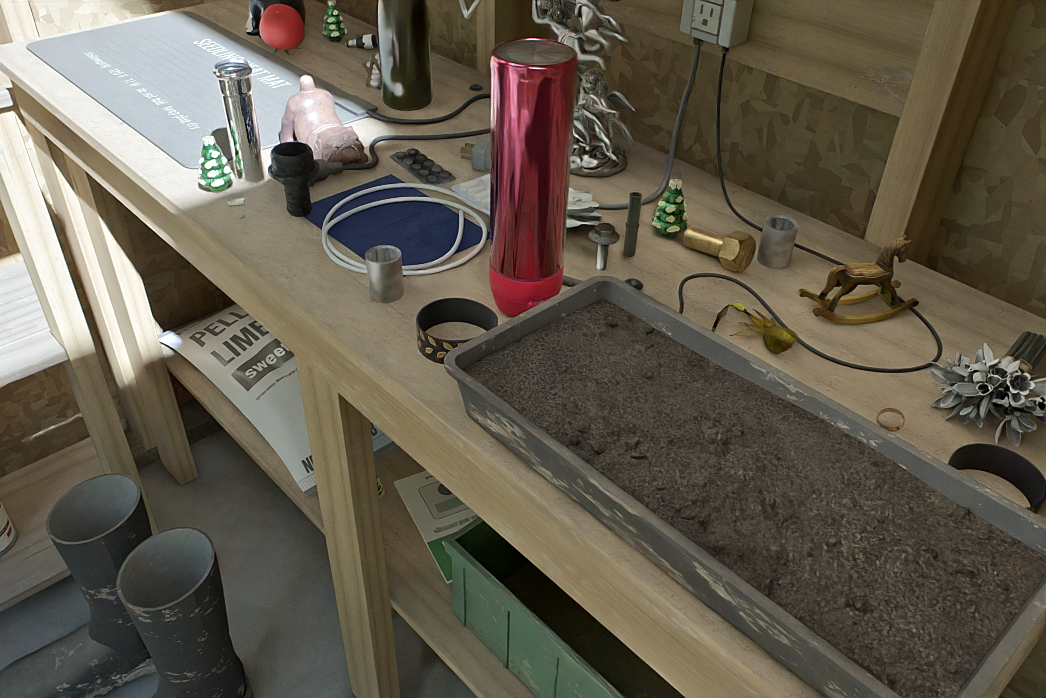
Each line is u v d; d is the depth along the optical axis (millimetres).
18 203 1133
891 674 461
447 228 900
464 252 864
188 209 919
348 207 929
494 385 639
